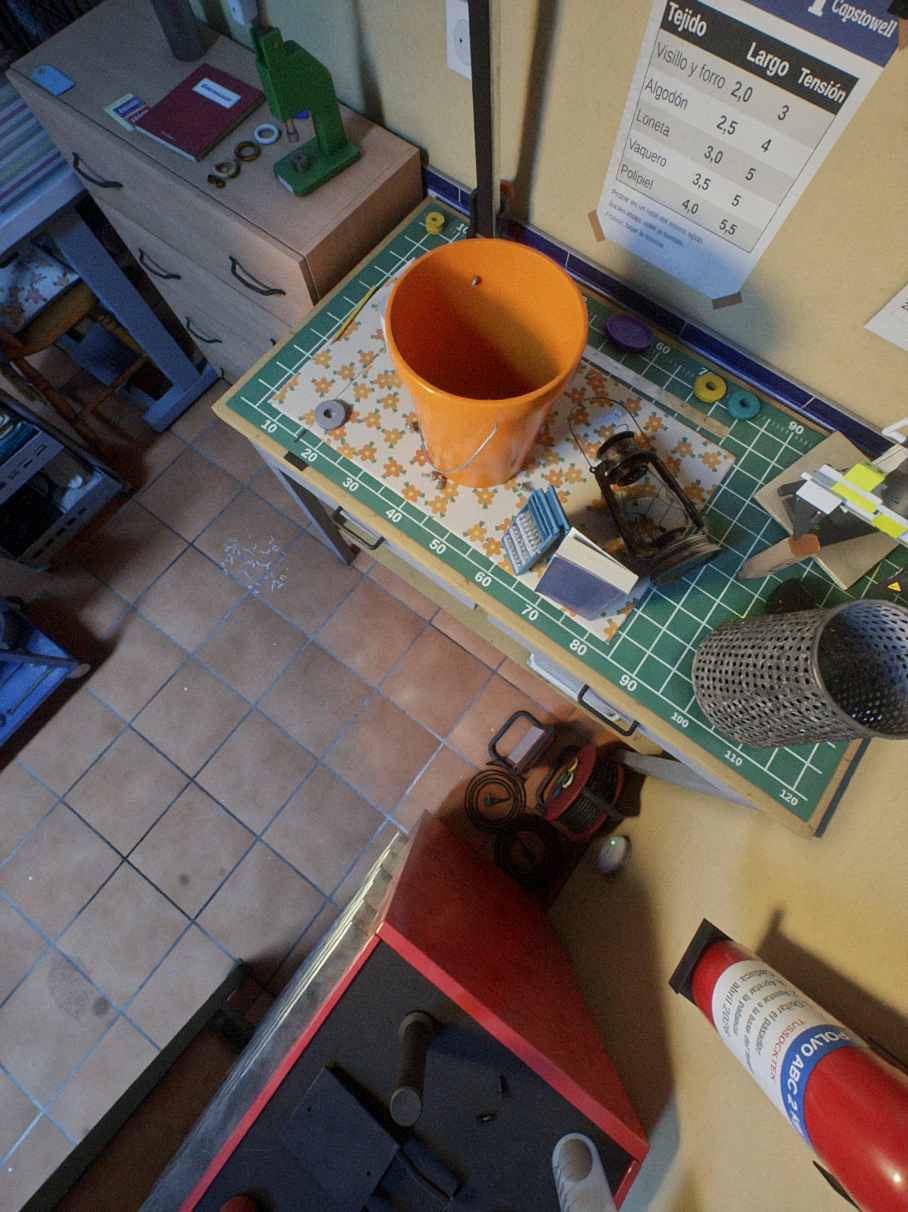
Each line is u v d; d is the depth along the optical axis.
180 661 1.613
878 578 0.795
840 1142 0.369
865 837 0.647
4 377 1.717
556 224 0.899
